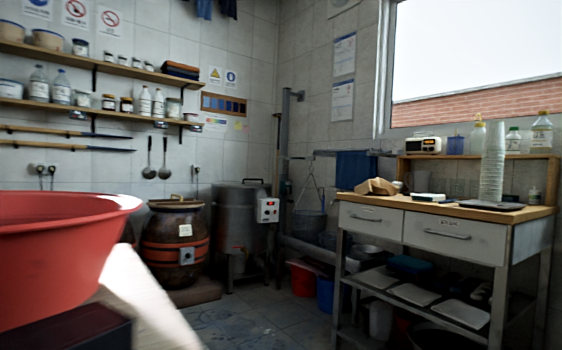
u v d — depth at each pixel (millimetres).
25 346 206
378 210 1269
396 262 1574
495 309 920
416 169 1766
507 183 1396
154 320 312
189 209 1989
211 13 2396
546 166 1281
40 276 271
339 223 1448
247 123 2785
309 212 2537
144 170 2256
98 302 277
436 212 1057
